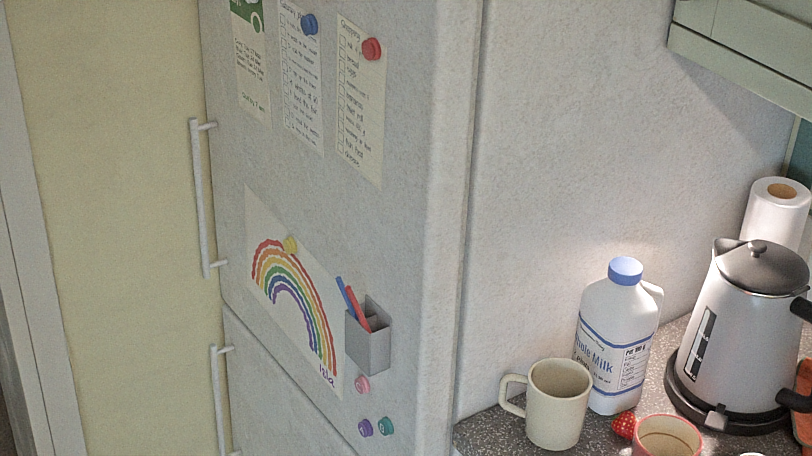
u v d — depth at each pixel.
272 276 1.702
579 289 1.491
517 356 1.484
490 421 1.475
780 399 1.445
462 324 1.393
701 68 1.405
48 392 1.827
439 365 1.395
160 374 1.971
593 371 1.465
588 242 1.449
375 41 1.228
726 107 1.479
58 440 1.890
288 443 1.871
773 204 1.521
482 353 1.435
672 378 1.530
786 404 1.439
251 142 1.613
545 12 1.195
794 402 1.428
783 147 1.612
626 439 1.455
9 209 1.621
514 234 1.352
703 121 1.464
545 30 1.209
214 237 1.888
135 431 2.004
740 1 1.219
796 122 1.601
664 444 1.381
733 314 1.399
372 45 1.226
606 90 1.318
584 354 1.474
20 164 1.596
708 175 1.535
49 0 1.517
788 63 1.191
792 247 1.560
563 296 1.477
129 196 1.749
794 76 1.189
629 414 1.449
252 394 1.949
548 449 1.429
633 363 1.445
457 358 1.430
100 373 1.891
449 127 1.197
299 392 1.768
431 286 1.313
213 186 1.798
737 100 1.486
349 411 1.612
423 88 1.182
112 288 1.818
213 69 1.649
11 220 1.632
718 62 1.272
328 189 1.448
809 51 1.164
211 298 1.952
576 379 1.443
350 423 1.623
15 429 2.010
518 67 1.213
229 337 1.960
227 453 2.174
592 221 1.432
